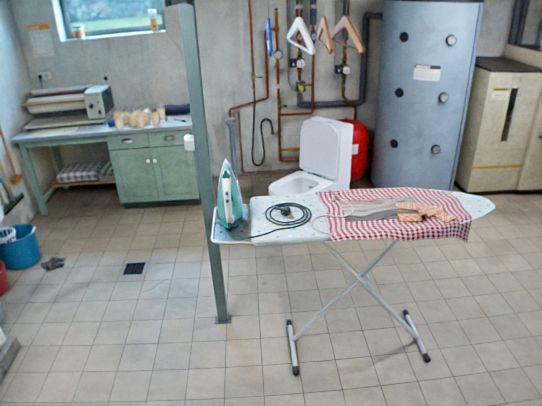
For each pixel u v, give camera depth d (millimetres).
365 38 3652
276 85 3786
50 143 3375
